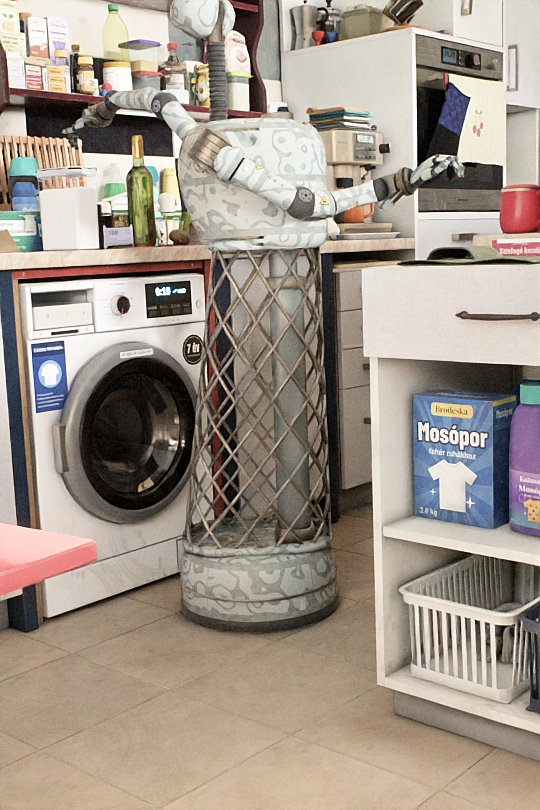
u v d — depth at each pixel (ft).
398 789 5.800
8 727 6.737
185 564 8.515
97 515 8.788
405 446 6.484
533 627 5.845
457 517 6.360
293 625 8.221
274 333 8.309
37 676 7.531
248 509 10.254
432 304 5.809
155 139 11.499
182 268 9.413
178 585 9.437
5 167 10.094
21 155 10.171
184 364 9.486
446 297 5.742
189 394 9.362
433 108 13.570
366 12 12.218
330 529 8.633
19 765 6.234
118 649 7.981
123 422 10.298
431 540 6.137
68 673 7.564
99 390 8.594
